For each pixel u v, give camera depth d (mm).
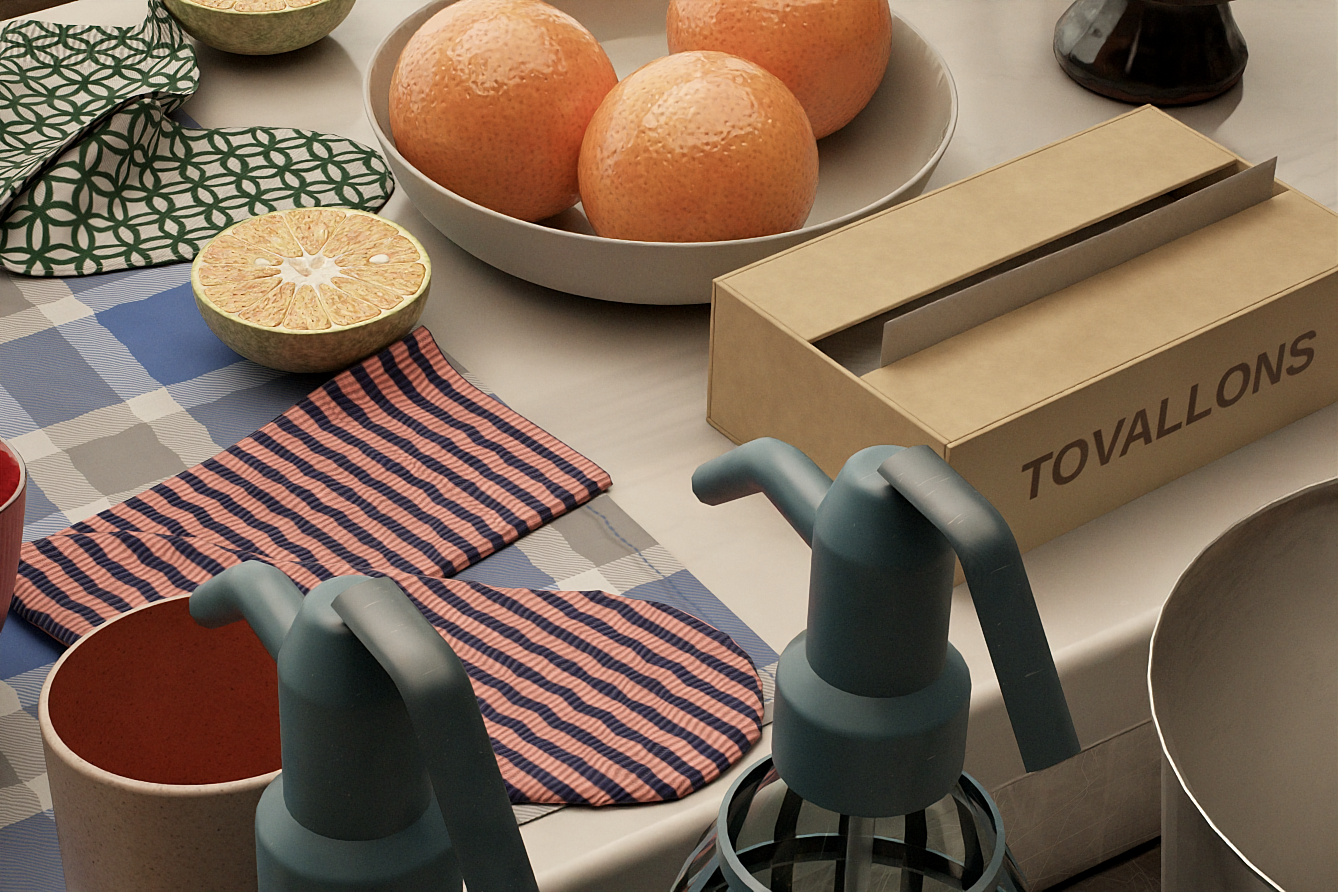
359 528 971
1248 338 997
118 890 778
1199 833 798
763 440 749
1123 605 960
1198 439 1006
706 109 1035
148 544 951
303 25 1173
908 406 947
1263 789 924
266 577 703
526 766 890
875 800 735
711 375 1015
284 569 948
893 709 726
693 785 890
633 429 1021
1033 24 1232
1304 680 915
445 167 1070
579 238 1033
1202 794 897
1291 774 929
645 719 907
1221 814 912
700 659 928
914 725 726
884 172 1131
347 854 685
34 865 860
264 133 1149
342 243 1047
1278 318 1002
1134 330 981
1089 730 960
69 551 948
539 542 974
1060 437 962
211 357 1044
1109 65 1183
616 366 1048
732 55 1061
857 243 1015
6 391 1026
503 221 1041
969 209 1032
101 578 942
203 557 950
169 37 1182
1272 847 937
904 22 1147
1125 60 1180
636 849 875
